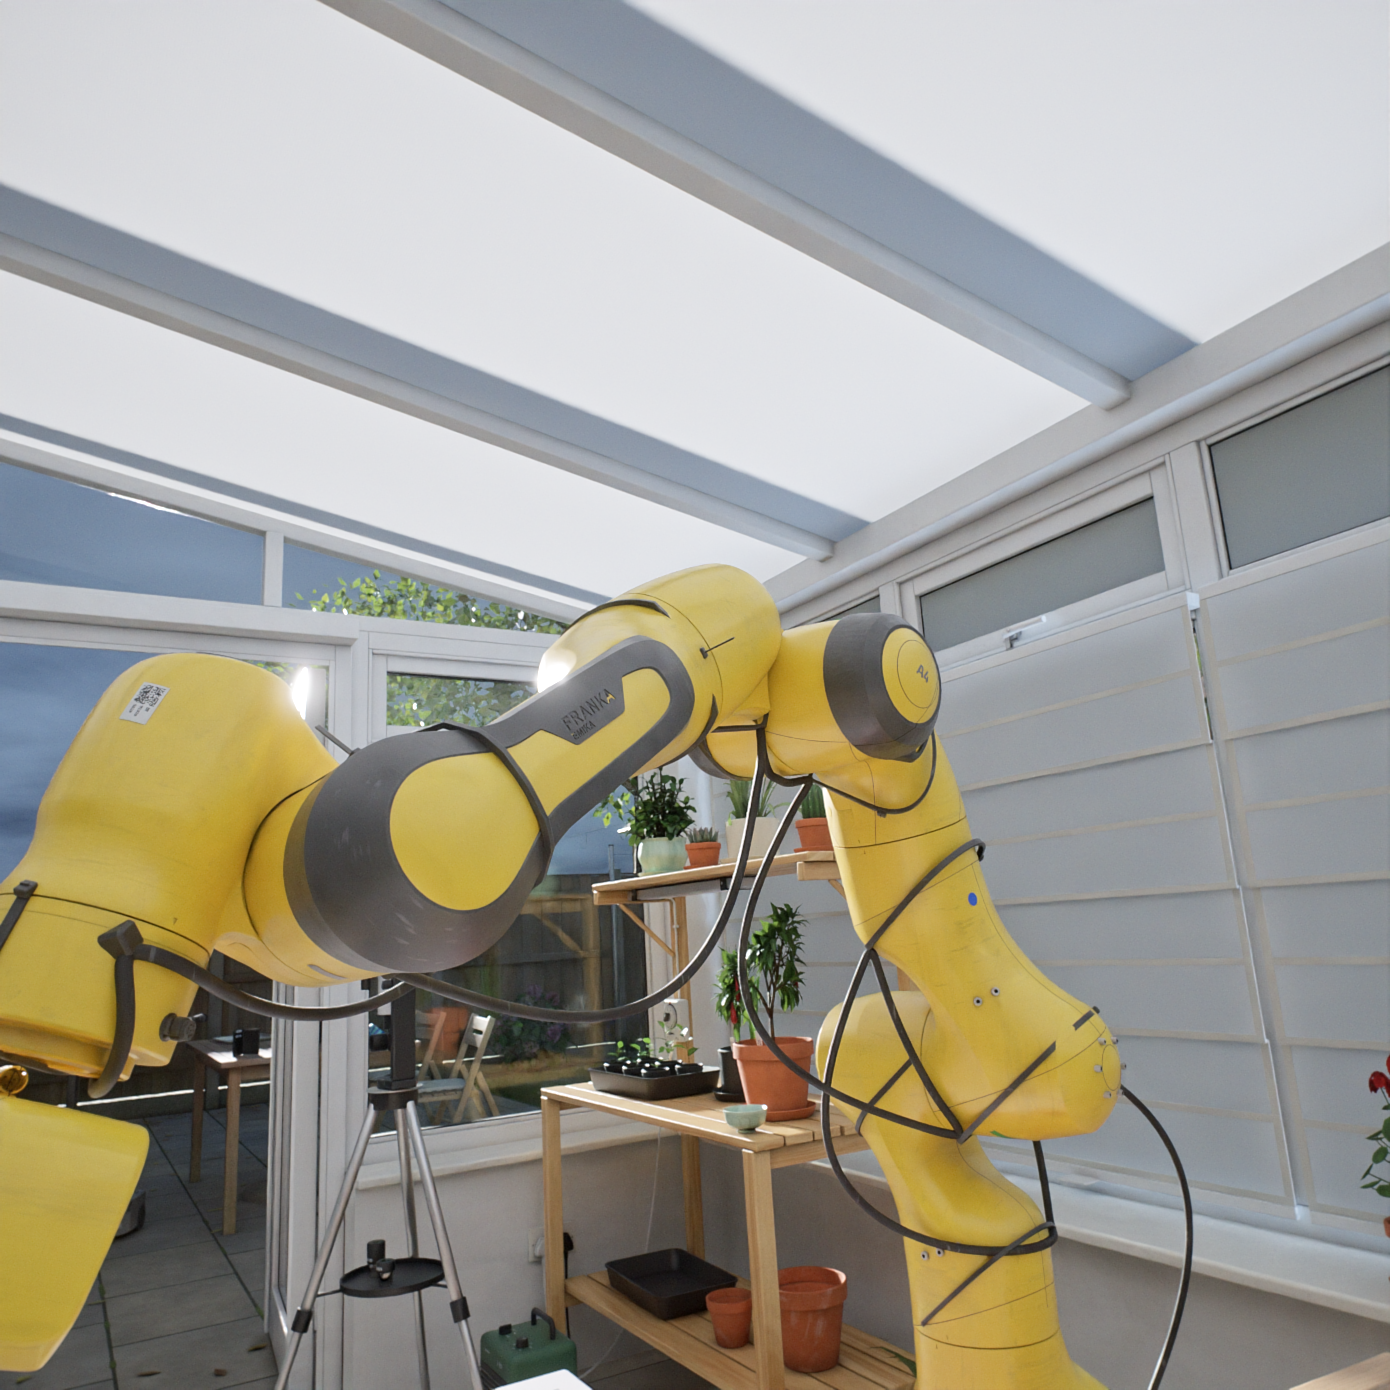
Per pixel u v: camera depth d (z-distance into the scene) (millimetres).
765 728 765
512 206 1890
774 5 1476
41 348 2460
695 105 1648
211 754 463
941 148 1683
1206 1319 1856
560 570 3408
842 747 744
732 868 2533
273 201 1933
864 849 824
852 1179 2549
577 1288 2818
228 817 465
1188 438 2156
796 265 1967
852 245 1849
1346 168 1649
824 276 1989
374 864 415
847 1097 810
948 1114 806
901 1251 2518
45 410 2732
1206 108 1570
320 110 1724
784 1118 2267
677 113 1665
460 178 1837
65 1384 3102
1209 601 2043
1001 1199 812
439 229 1963
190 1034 433
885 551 2846
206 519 3162
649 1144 3242
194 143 1817
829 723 733
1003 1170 2452
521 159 1784
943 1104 807
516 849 457
